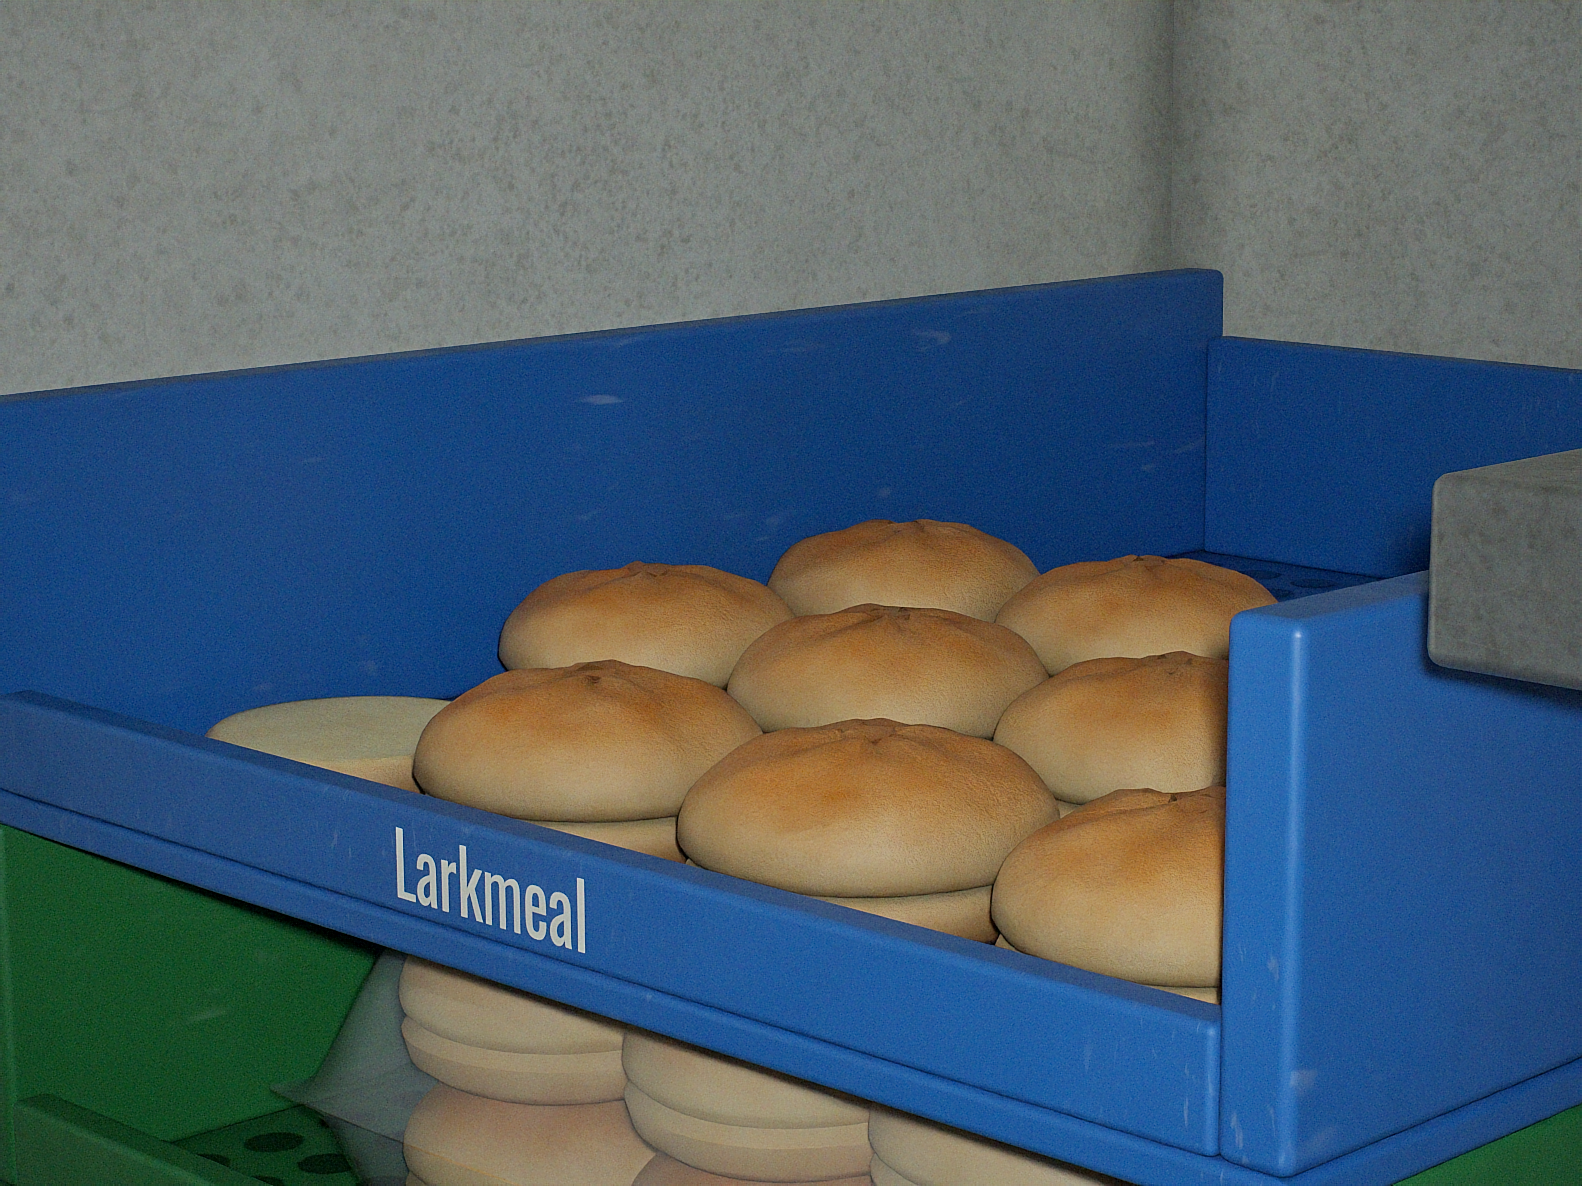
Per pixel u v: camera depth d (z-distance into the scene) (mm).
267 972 1253
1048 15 1618
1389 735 790
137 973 1212
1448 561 694
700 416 1369
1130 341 1550
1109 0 1647
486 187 1393
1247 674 773
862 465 1438
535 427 1309
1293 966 777
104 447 1174
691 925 918
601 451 1334
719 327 1371
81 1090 1202
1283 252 1655
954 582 1307
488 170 1392
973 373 1479
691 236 1476
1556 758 842
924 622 1160
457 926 990
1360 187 1618
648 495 1354
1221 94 1668
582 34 1418
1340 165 1624
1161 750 1042
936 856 951
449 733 1056
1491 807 824
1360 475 1535
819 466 1420
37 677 1166
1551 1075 862
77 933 1192
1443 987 819
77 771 1122
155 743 1088
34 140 1242
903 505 1458
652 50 1446
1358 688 779
